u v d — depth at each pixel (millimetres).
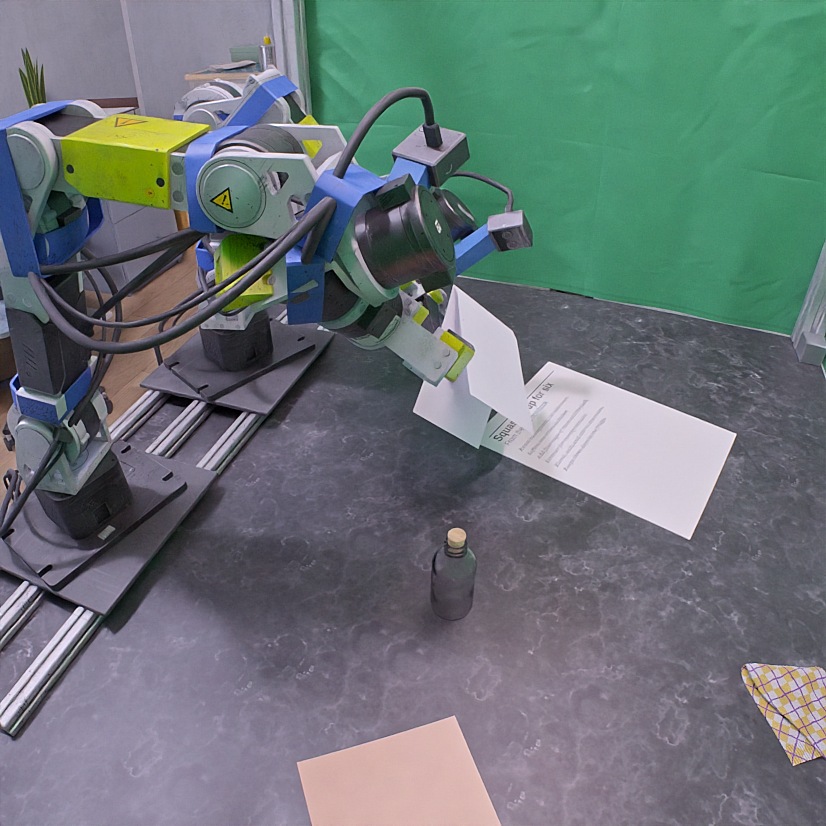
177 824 423
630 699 497
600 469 719
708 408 808
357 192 339
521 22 829
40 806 426
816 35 697
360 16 899
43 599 581
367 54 934
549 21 817
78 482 571
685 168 874
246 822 426
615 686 508
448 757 464
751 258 909
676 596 577
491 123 937
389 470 727
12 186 368
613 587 590
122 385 2243
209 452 725
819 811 408
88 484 582
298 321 429
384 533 652
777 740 456
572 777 448
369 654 541
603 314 1008
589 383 853
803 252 875
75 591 561
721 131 822
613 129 878
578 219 988
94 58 2878
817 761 438
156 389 823
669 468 717
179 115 641
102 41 2889
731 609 561
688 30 757
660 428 775
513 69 875
